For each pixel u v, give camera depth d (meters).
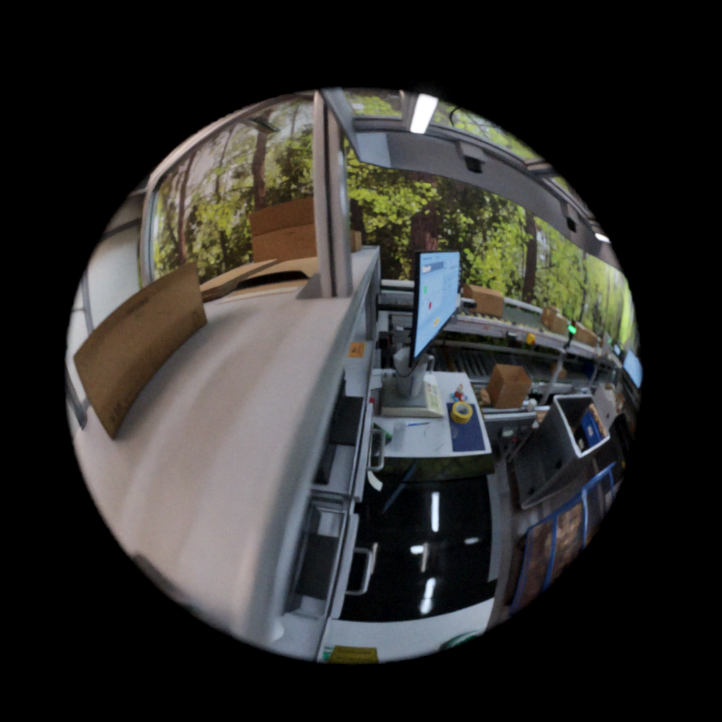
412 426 1.073
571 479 0.852
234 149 0.729
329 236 0.246
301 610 0.136
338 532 0.287
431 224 1.433
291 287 0.365
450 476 0.816
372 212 1.455
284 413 0.125
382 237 1.600
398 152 0.194
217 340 0.217
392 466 0.899
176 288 0.187
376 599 0.379
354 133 0.118
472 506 0.677
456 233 1.428
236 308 0.312
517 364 1.842
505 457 1.632
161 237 1.420
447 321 0.807
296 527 0.091
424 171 0.218
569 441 0.739
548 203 0.127
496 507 0.623
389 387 1.192
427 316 0.563
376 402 1.228
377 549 0.586
